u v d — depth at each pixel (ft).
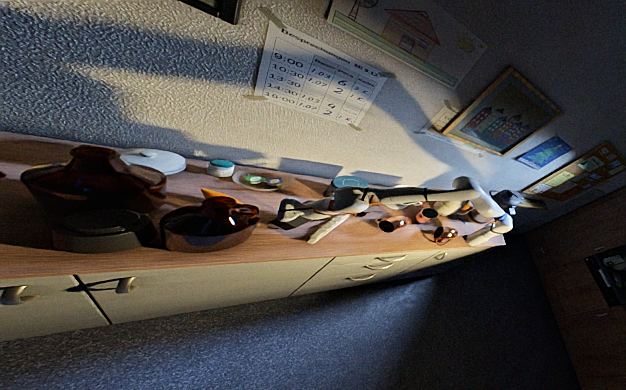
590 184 5.949
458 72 2.091
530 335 6.188
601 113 3.304
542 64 2.276
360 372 3.496
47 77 1.375
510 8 1.745
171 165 1.816
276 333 3.189
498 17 1.778
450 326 4.890
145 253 1.566
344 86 1.919
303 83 1.808
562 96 2.763
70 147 1.650
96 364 2.270
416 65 1.924
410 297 4.730
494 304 6.063
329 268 2.710
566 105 2.932
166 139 1.901
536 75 2.376
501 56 2.076
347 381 3.342
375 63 1.827
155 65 1.464
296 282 2.841
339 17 1.497
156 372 2.445
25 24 1.179
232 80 1.657
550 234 8.210
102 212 1.350
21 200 1.391
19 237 1.313
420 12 1.605
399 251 2.835
